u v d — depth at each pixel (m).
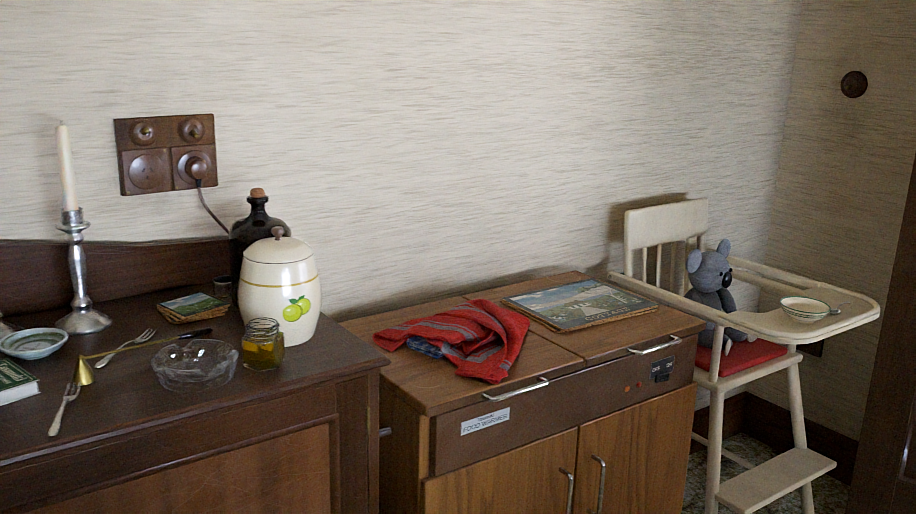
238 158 1.601
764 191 2.679
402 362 1.547
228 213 1.618
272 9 1.565
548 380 1.504
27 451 0.998
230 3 1.515
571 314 1.783
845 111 2.478
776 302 2.773
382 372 1.503
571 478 1.606
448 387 1.453
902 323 2.135
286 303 1.271
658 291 2.041
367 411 1.297
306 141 1.677
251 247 1.290
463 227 1.977
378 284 1.874
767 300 2.801
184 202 1.561
